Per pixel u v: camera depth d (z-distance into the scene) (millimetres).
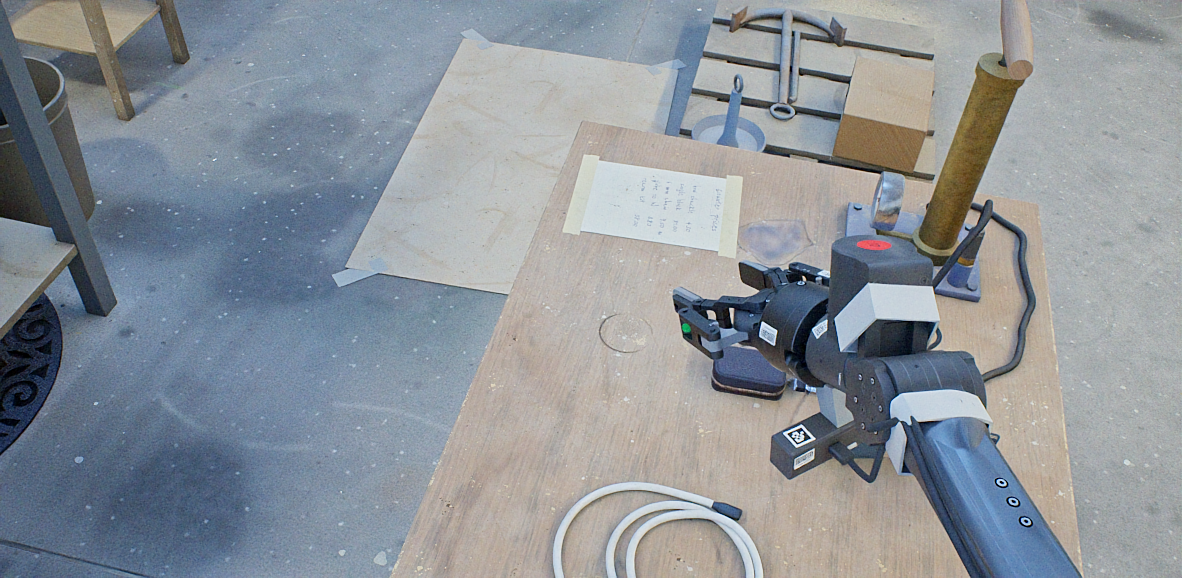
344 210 2686
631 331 1201
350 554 1979
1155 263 2727
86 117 2901
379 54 3217
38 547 1950
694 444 1090
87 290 2316
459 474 1045
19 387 2205
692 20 3478
